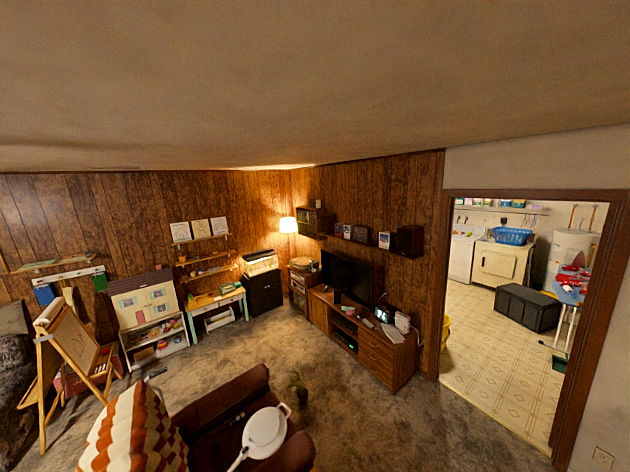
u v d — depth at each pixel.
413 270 2.287
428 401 2.146
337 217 3.112
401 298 2.476
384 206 2.431
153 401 1.241
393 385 2.188
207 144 1.154
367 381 2.382
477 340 2.891
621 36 0.372
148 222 2.805
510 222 4.226
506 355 2.639
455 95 0.605
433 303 2.168
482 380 2.339
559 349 2.665
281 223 3.772
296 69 0.419
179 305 3.062
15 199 2.149
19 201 2.165
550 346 2.723
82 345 2.148
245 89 0.498
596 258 1.387
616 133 1.174
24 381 2.048
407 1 0.270
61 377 2.247
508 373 2.407
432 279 2.137
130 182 2.640
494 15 0.303
